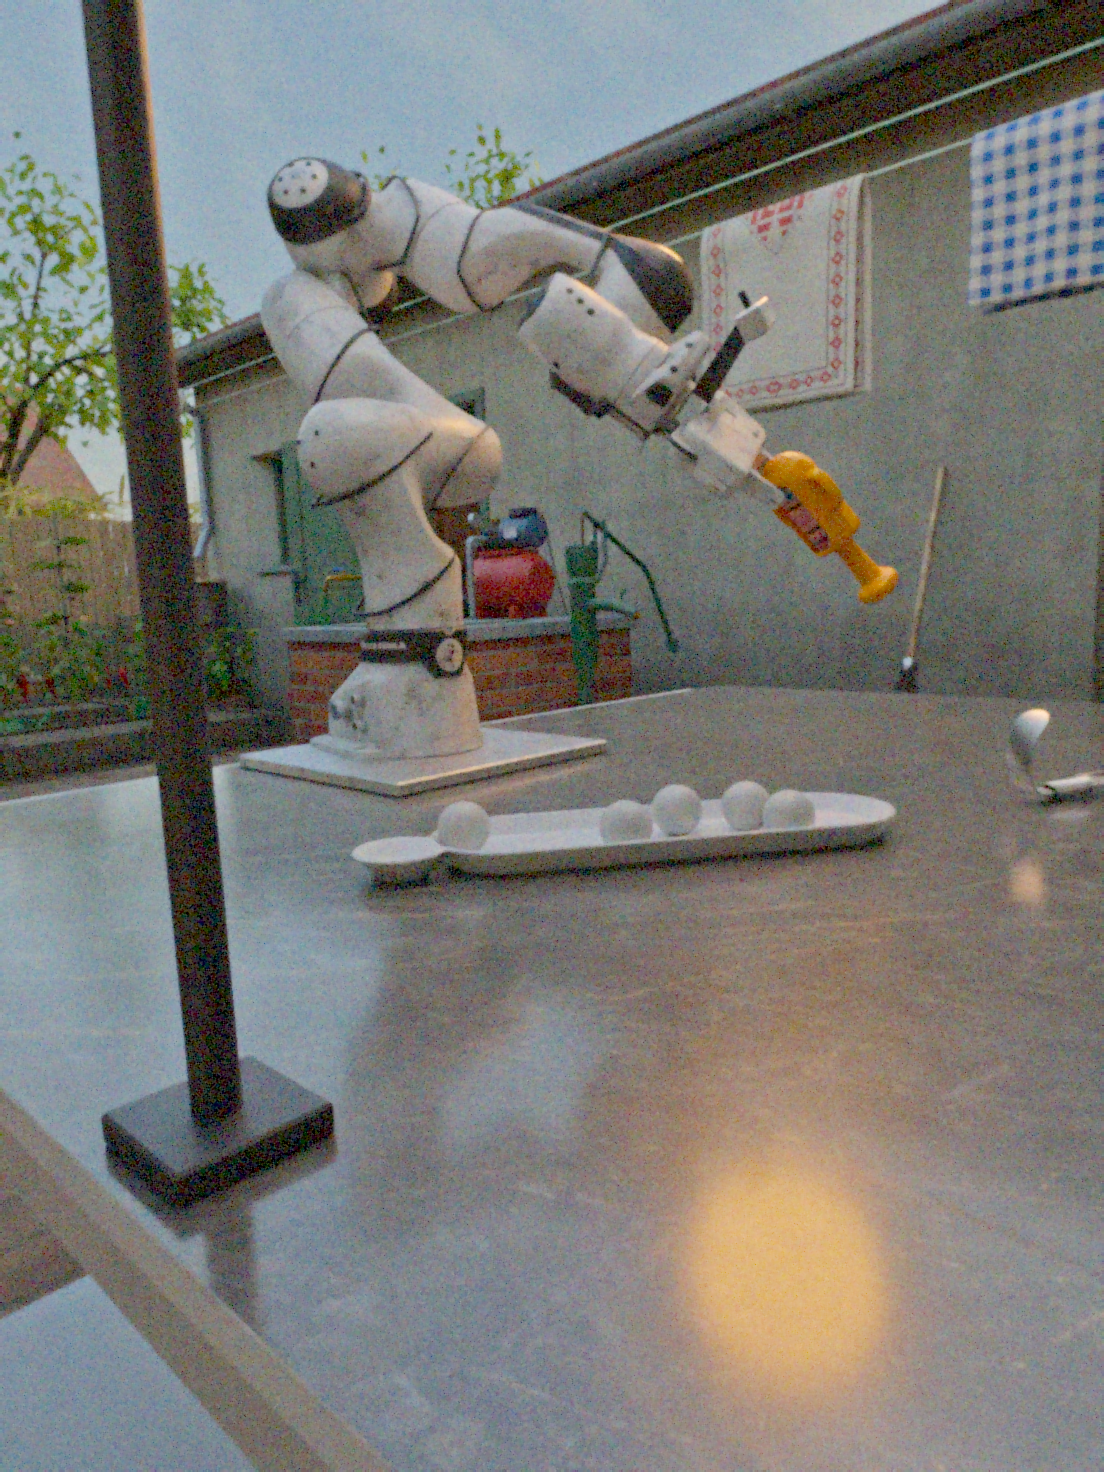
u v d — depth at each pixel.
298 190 1.105
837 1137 0.338
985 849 0.685
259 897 0.638
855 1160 0.324
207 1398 0.314
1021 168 1.611
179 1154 0.322
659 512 4.722
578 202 4.439
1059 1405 0.226
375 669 1.093
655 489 4.720
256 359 6.916
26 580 9.386
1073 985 0.455
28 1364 0.898
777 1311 0.259
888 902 0.581
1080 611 3.483
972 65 3.296
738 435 1.000
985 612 3.713
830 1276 0.271
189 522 0.321
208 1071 0.340
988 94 3.471
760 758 1.073
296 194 1.106
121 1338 0.925
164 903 0.633
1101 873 0.620
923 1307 0.258
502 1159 0.333
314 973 0.505
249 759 1.126
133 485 0.312
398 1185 0.320
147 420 0.308
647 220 4.549
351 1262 0.284
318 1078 0.394
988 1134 0.336
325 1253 0.288
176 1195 0.311
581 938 0.540
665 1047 0.409
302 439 1.011
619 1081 0.382
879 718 1.343
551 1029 0.430
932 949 0.505
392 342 5.960
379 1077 0.393
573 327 0.955
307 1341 0.254
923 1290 0.264
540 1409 0.230
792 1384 0.235
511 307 5.227
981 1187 0.307
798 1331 0.251
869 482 3.966
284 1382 0.250
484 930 0.559
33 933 0.584
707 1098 0.367
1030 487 3.545
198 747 0.326
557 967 0.500
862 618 4.064
